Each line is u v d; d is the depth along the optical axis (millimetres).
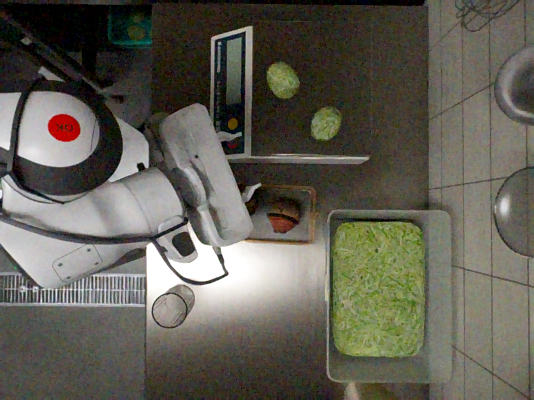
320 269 744
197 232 497
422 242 682
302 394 736
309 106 655
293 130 653
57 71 1273
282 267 745
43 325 1584
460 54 638
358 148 652
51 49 1082
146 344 740
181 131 456
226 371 738
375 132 754
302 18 762
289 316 741
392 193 749
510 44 509
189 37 761
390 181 750
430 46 753
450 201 666
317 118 628
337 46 658
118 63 1439
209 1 786
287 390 736
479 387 571
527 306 471
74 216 364
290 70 626
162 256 410
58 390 1574
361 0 775
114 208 386
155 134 450
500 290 524
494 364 536
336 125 628
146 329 741
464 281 617
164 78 758
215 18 762
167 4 763
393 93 756
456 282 643
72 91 302
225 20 762
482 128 572
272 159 685
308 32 659
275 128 653
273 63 657
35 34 1001
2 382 1576
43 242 344
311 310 742
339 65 657
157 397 736
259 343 740
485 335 558
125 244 396
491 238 546
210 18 762
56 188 296
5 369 1578
